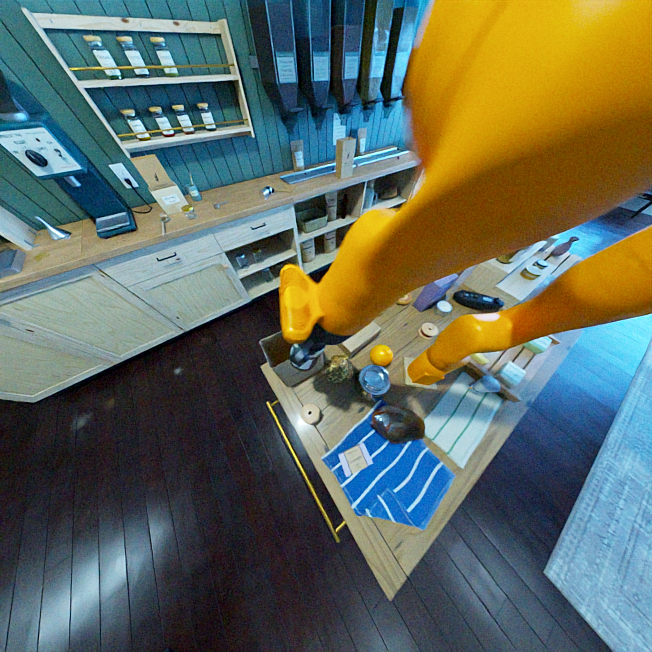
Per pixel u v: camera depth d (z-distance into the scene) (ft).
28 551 3.189
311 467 3.827
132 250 3.300
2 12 2.221
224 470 3.803
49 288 3.088
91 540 3.260
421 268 0.299
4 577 3.031
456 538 3.263
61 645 2.681
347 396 1.976
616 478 3.705
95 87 2.849
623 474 3.741
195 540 3.257
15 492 3.619
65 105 2.813
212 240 4.030
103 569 3.076
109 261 3.289
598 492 3.588
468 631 2.738
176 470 3.804
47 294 3.140
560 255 4.059
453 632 2.734
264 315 6.050
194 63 3.197
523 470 3.791
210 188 4.489
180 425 4.265
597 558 3.121
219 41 3.190
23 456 3.943
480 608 2.851
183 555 3.160
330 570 3.064
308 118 4.650
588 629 2.745
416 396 1.973
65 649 2.663
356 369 2.144
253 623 2.781
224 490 3.629
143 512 3.457
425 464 1.638
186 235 3.689
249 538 3.269
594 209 0.169
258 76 3.710
